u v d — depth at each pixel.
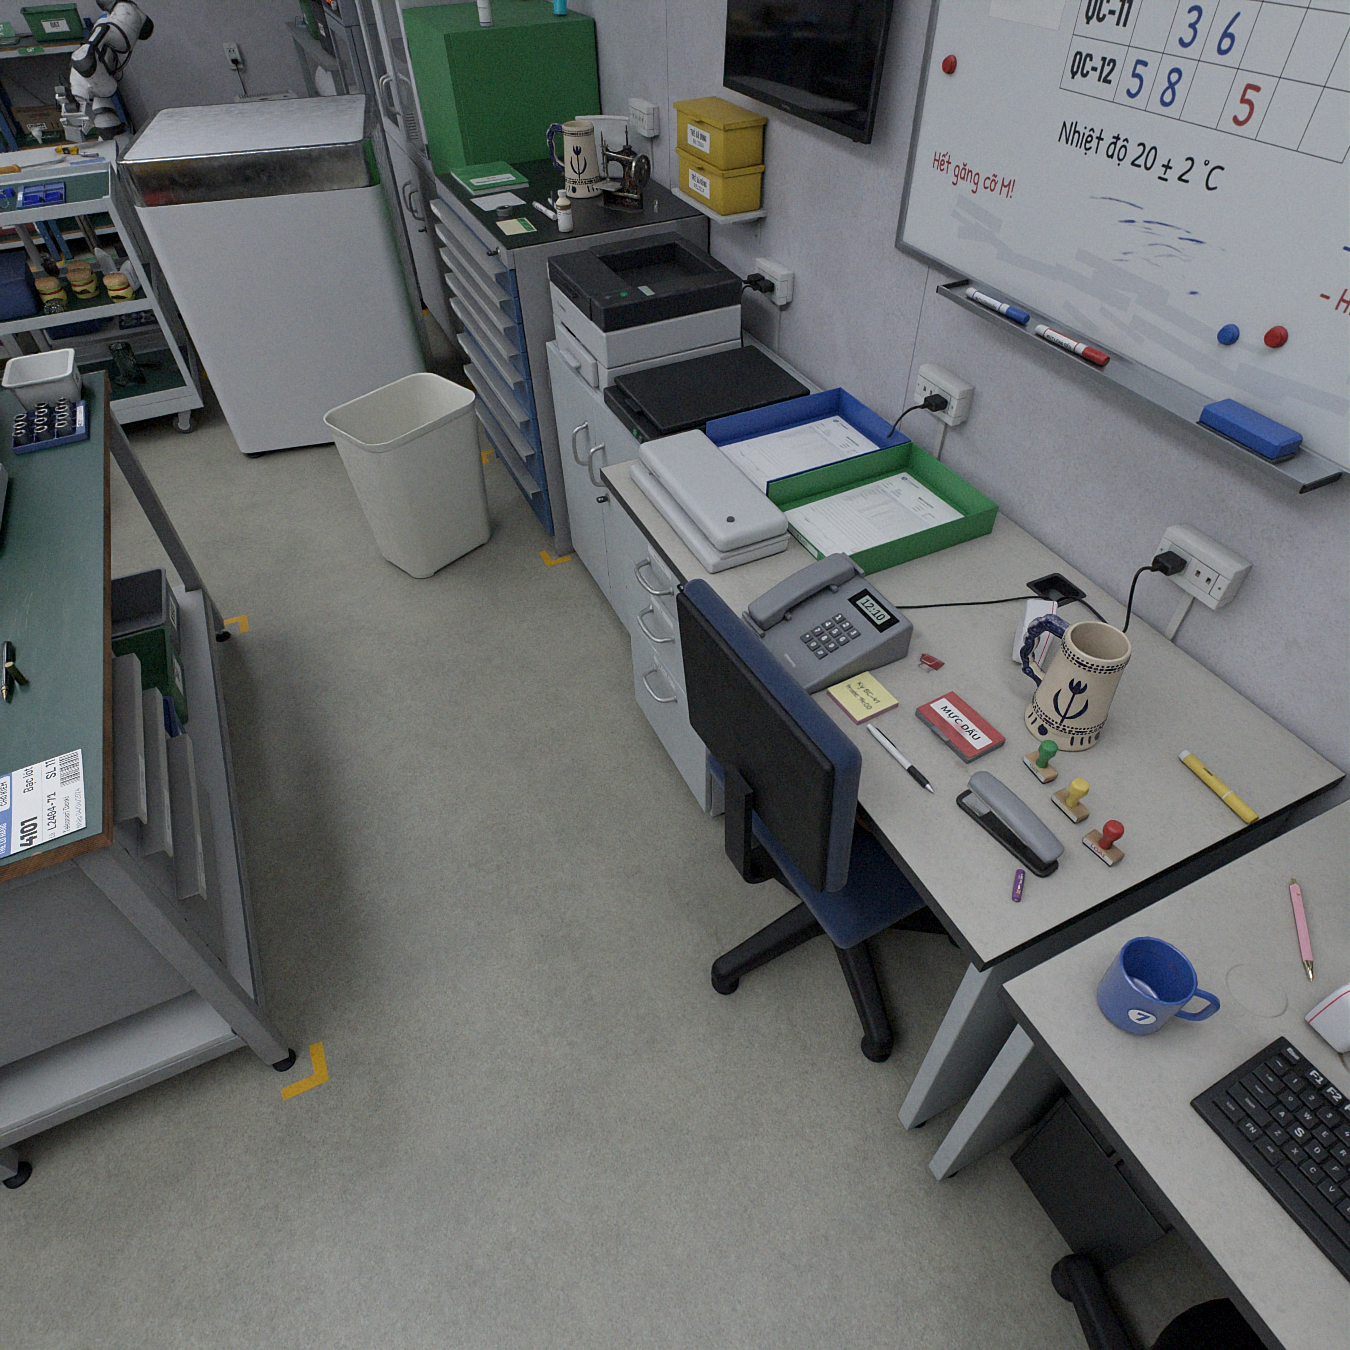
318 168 2.660
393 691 2.366
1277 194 1.015
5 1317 1.383
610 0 2.402
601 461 2.148
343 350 3.052
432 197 3.207
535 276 2.176
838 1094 1.599
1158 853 1.086
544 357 2.325
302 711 2.319
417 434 2.398
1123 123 1.157
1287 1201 0.805
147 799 1.317
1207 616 1.297
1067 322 1.343
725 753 1.335
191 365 3.411
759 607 1.352
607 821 2.045
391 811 2.078
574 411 2.224
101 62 3.769
